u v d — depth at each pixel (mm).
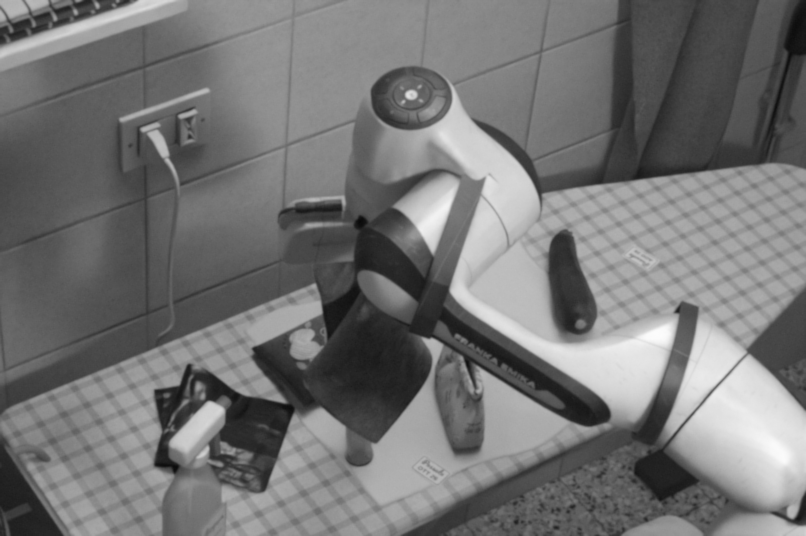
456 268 1696
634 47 2684
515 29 2647
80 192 2383
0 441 2348
